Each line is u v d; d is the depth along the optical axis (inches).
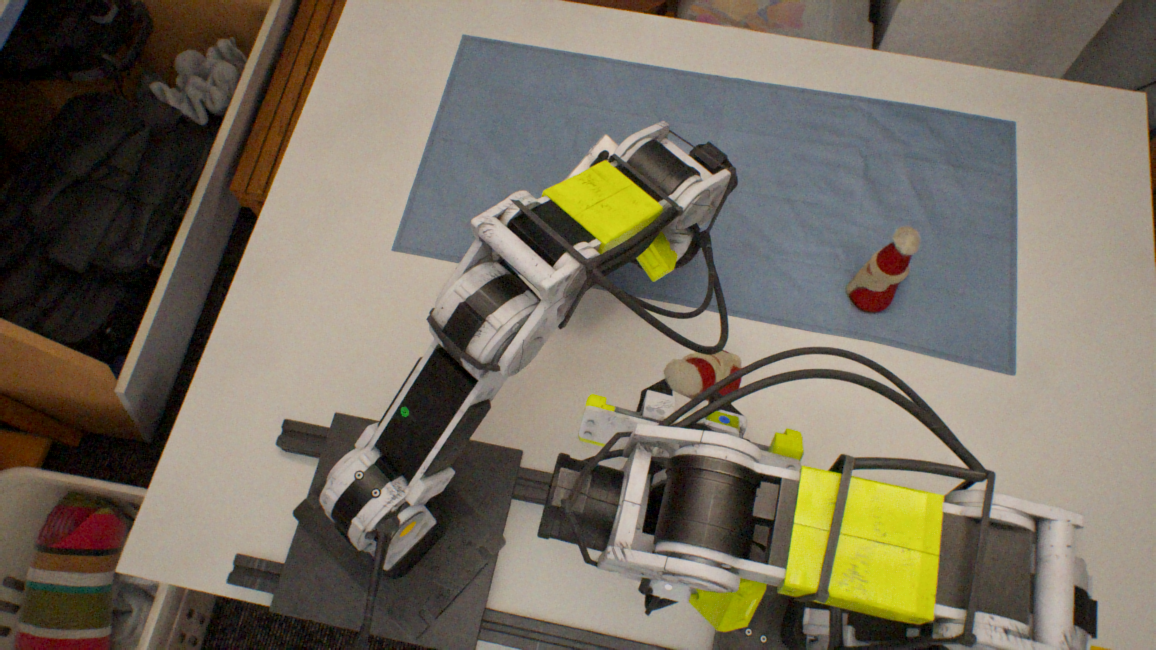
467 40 44.08
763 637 31.16
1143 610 33.18
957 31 60.13
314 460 35.62
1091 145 41.47
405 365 37.23
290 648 63.78
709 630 32.96
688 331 37.79
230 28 68.42
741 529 17.90
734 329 37.82
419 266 39.09
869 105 42.39
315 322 38.04
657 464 22.87
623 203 25.99
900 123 41.98
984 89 42.78
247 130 68.76
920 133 41.74
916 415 19.10
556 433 36.02
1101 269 38.88
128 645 61.11
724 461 18.14
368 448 27.81
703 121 42.05
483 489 33.68
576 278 23.78
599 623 33.08
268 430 36.12
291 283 38.79
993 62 62.27
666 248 29.73
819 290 38.50
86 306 57.65
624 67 43.37
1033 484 35.10
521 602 33.39
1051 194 40.42
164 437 70.10
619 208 25.76
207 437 36.02
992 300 38.21
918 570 17.23
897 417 36.22
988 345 37.44
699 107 42.40
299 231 39.82
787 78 43.10
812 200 40.30
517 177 40.87
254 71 63.62
